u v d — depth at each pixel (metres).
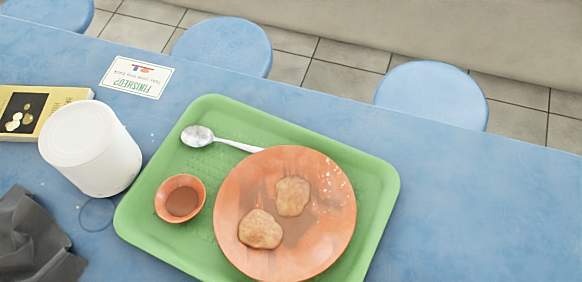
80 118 0.758
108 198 0.823
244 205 0.793
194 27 1.424
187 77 0.952
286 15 1.921
